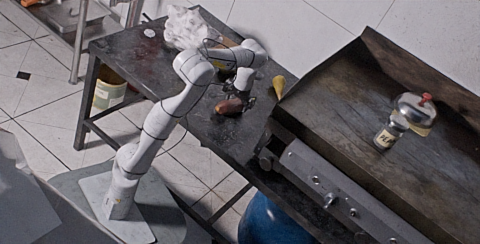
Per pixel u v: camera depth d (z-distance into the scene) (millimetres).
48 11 2483
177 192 2321
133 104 2646
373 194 1506
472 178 1661
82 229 268
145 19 2666
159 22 2164
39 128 2308
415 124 1762
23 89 2447
